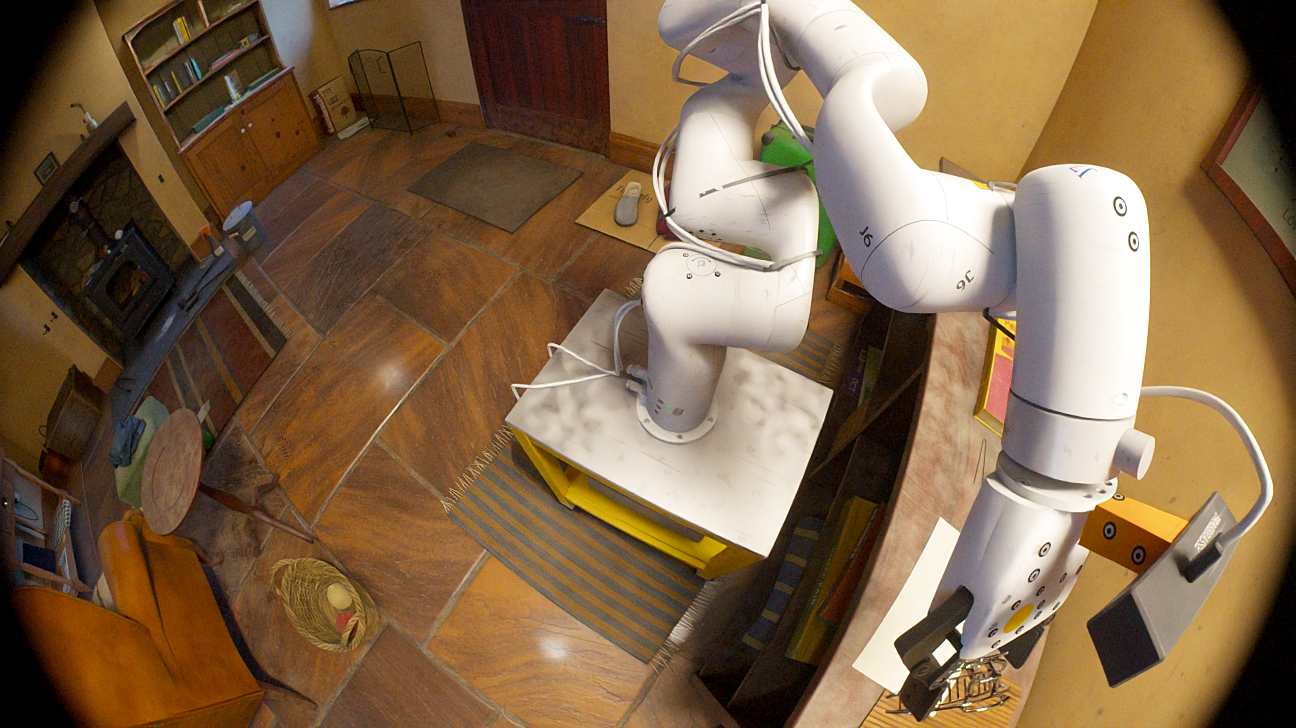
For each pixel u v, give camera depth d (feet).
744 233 1.391
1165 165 0.922
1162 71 0.733
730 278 1.339
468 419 4.435
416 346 4.916
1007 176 3.492
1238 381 0.425
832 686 1.078
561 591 3.525
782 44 0.952
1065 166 0.330
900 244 0.538
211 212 6.580
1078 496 0.364
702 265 1.358
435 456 4.196
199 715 1.111
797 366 4.788
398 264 5.681
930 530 1.358
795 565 3.053
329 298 5.366
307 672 2.718
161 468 2.024
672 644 3.294
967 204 0.497
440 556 3.645
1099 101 1.606
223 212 6.189
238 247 6.266
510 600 3.467
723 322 1.362
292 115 6.703
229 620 2.785
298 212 6.660
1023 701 0.864
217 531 3.373
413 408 4.480
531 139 7.376
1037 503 0.408
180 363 4.682
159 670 1.047
